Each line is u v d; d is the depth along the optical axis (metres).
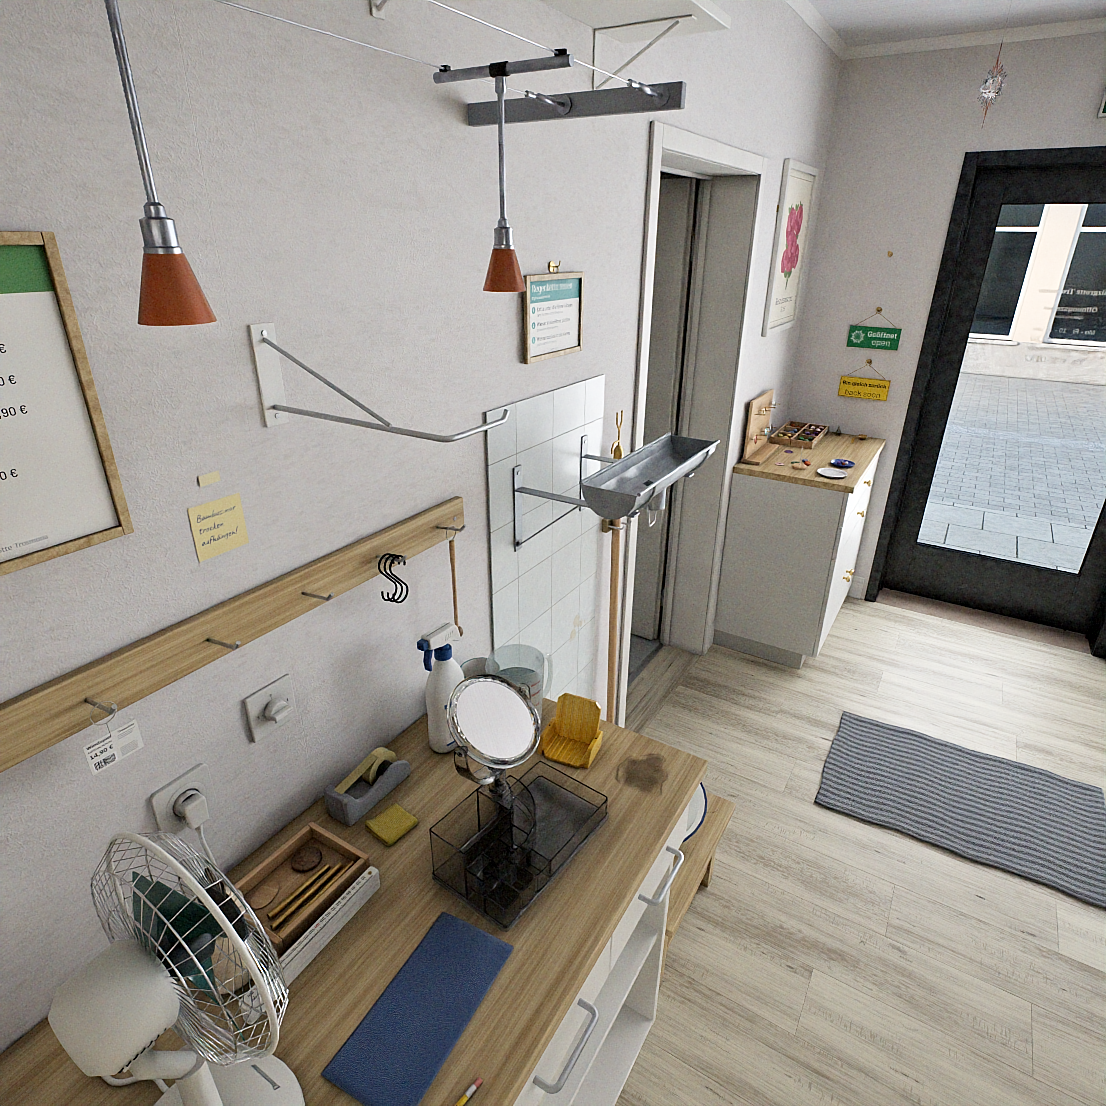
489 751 0.987
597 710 1.303
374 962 0.926
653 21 1.321
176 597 0.886
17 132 0.642
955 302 3.226
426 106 1.056
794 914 2.000
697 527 3.006
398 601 1.164
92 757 0.785
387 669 1.282
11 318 0.661
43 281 0.677
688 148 1.848
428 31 1.027
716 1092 1.581
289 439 0.979
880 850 2.213
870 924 1.973
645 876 1.085
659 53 1.628
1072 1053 1.664
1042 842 2.241
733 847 2.218
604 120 1.490
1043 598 3.468
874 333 3.267
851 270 3.238
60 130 0.670
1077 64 2.605
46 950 0.844
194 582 0.903
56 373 0.704
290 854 1.074
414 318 1.136
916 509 3.635
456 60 1.087
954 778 2.504
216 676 0.965
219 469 0.897
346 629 1.165
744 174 2.388
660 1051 1.660
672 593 3.180
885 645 3.333
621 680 2.340
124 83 0.474
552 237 1.423
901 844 2.236
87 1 0.665
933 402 3.419
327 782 1.211
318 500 1.050
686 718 2.812
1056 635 3.433
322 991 0.890
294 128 0.878
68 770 0.817
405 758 1.288
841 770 2.536
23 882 0.802
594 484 1.366
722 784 2.474
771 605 3.102
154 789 0.921
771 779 2.499
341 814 1.134
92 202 0.707
